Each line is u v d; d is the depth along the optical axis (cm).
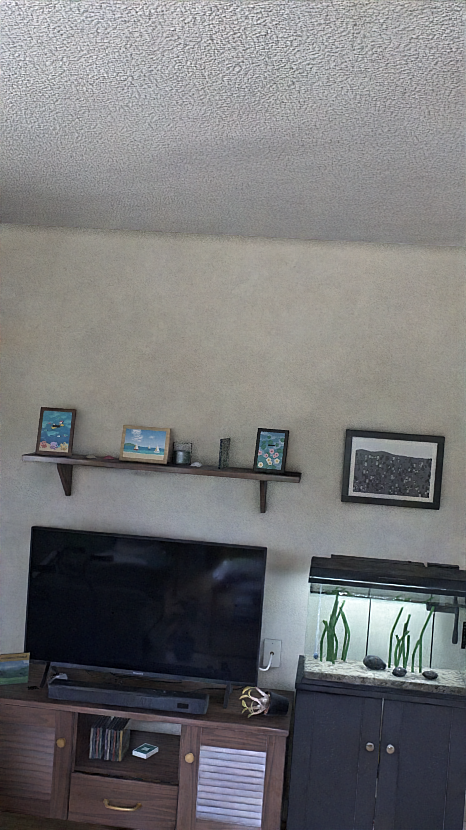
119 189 294.2
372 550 367.4
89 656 359.2
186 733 332.6
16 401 383.6
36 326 381.6
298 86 180.0
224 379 372.7
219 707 345.4
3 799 341.8
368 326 365.1
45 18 153.9
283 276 368.6
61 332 380.4
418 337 362.8
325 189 272.8
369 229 336.0
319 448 368.8
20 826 353.9
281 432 361.2
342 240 365.4
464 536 362.8
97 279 377.9
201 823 332.9
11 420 384.1
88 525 381.3
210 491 374.7
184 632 354.4
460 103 183.6
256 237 369.5
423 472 362.2
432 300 361.8
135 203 316.6
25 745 341.0
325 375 367.7
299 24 148.9
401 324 363.5
